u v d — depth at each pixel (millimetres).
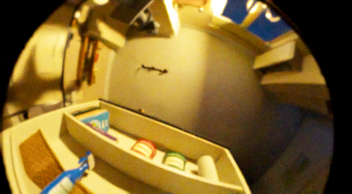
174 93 2062
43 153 140
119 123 707
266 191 1917
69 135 427
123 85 2212
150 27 551
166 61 1755
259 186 2358
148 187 387
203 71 1692
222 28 879
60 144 336
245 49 1101
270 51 654
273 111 1524
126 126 702
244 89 1598
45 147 158
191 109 2140
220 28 891
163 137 669
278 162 1915
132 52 1755
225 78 1631
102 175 343
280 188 1402
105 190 291
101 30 849
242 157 2349
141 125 666
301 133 1149
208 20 828
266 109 1586
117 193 305
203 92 1902
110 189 306
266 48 674
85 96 1665
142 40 1572
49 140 286
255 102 1629
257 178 2567
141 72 1975
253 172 2488
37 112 324
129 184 365
